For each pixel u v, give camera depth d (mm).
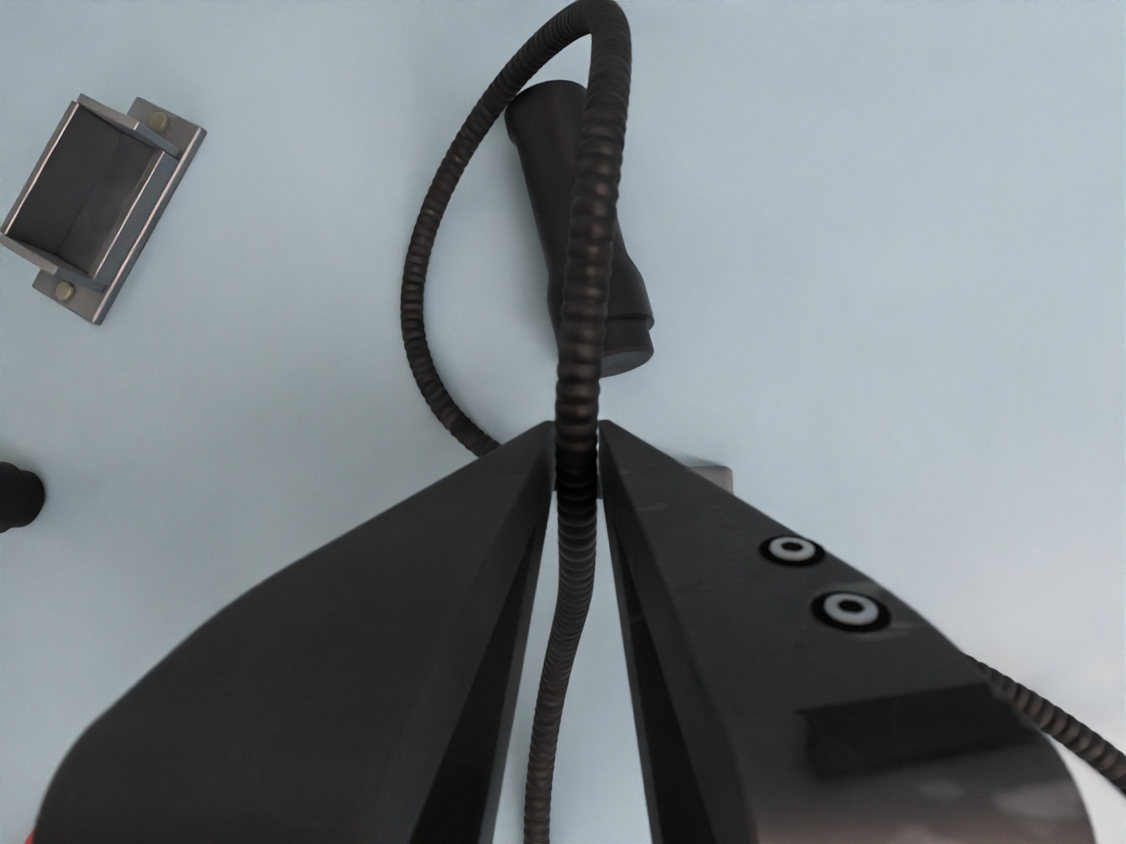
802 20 189
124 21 238
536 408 190
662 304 187
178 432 212
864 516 170
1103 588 158
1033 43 176
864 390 174
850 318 177
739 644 54
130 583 209
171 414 214
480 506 80
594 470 106
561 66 202
